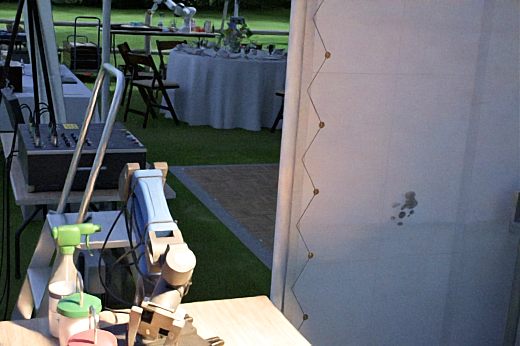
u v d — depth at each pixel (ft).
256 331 5.998
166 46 32.080
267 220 16.838
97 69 36.427
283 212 7.263
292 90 6.980
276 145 24.896
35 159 9.434
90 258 9.069
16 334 5.693
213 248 14.967
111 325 5.939
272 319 6.231
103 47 16.139
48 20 13.063
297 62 6.917
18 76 16.930
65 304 4.982
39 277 8.196
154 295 4.811
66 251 5.569
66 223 8.047
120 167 9.857
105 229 7.937
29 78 19.328
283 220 7.281
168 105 26.614
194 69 26.936
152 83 26.038
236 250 14.940
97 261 8.990
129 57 26.539
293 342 5.854
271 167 21.718
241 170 21.147
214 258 14.330
